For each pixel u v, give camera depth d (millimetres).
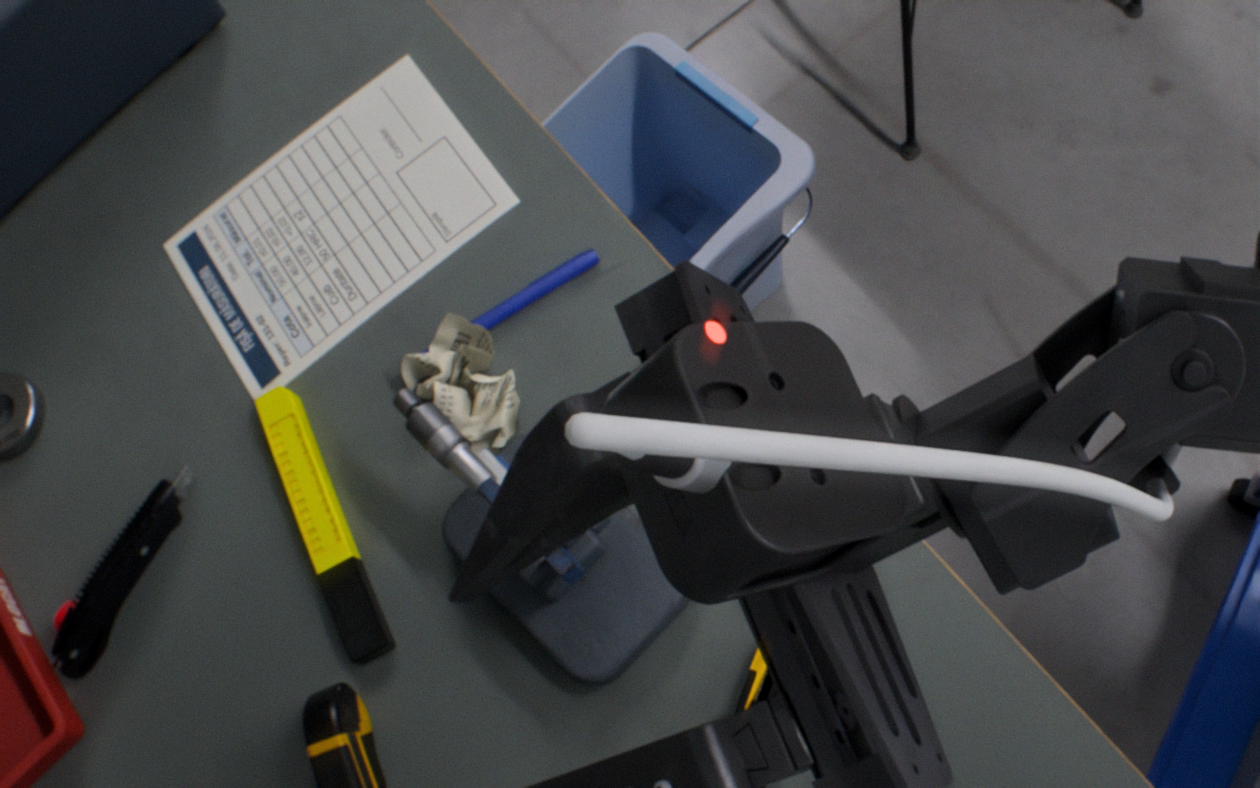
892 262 1697
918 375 1657
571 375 764
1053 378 350
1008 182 1726
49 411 760
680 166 1648
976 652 722
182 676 717
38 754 664
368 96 813
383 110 810
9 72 700
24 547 737
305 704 674
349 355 768
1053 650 1569
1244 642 1351
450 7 1806
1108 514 321
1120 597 1585
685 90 1426
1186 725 1345
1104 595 1586
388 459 751
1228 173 1731
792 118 1752
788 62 1775
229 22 833
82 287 782
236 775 702
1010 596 1586
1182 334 292
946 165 1733
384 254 783
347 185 796
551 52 1783
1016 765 706
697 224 1662
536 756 707
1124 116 1752
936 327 1674
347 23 830
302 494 731
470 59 820
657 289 341
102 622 706
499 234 787
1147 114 1753
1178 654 1567
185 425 757
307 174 798
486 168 797
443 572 734
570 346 768
